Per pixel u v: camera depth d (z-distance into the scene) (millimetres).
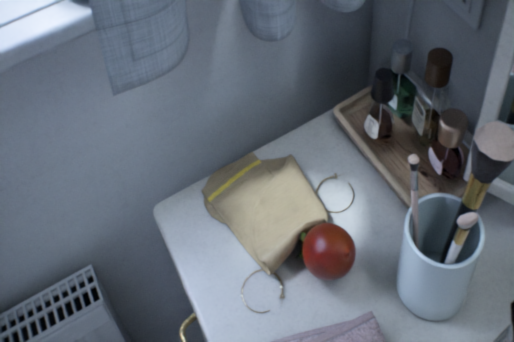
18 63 639
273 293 677
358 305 659
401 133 786
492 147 517
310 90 980
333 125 813
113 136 826
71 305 886
